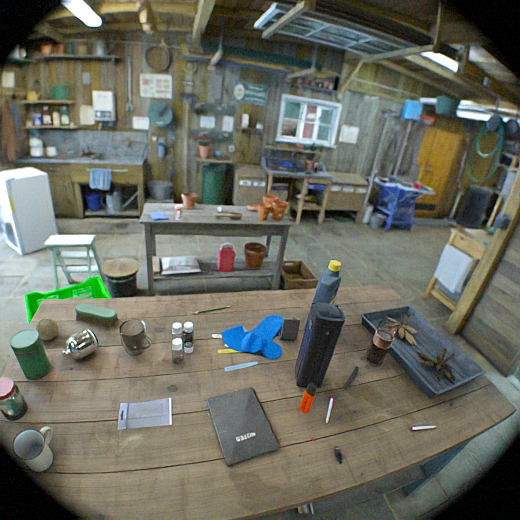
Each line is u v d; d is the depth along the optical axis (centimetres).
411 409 87.1
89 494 54.5
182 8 269.0
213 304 126.4
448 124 522.1
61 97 337.5
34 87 333.5
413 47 210.5
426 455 72.4
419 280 344.2
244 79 402.4
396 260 390.4
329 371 99.4
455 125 527.0
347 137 482.5
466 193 621.6
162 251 331.6
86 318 105.4
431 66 380.5
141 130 400.7
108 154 404.0
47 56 305.5
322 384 93.9
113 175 369.9
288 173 426.6
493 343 217.5
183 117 407.2
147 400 80.5
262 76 406.2
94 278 214.7
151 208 230.2
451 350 112.0
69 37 317.1
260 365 98.5
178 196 461.6
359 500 104.2
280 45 390.5
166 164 434.6
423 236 503.9
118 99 372.8
